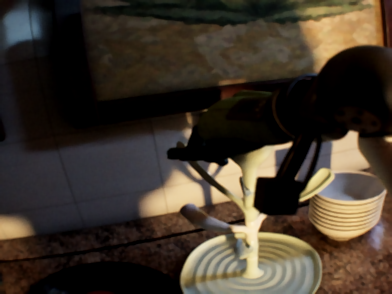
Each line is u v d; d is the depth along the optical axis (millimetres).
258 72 817
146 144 826
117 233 832
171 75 759
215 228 544
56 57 691
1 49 646
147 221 881
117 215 875
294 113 265
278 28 789
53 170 781
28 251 755
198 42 748
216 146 351
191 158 382
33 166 763
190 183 902
